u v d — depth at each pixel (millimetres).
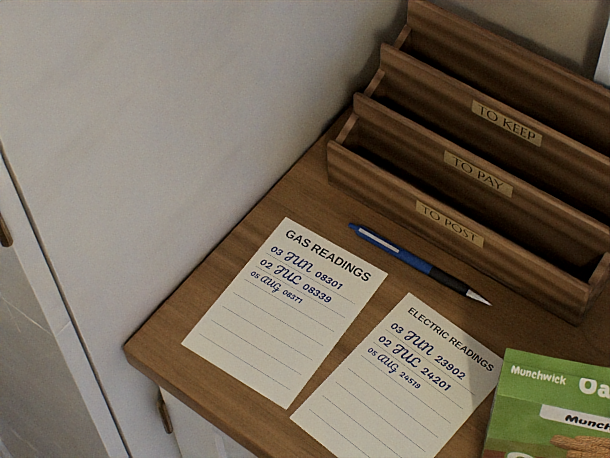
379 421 906
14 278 821
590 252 928
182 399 944
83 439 1080
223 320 961
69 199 786
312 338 949
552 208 918
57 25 683
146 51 772
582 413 762
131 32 747
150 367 942
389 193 978
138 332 959
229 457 1068
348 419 908
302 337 949
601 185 925
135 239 889
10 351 1052
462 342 941
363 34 1039
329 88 1038
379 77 1000
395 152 1003
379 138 1003
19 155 716
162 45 784
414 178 1014
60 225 794
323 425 906
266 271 986
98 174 800
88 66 728
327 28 974
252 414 915
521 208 945
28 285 810
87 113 753
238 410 917
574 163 926
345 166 991
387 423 905
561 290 918
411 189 955
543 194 917
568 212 909
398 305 963
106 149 792
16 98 686
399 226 1007
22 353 1024
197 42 818
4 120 687
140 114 805
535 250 976
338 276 980
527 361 783
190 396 927
